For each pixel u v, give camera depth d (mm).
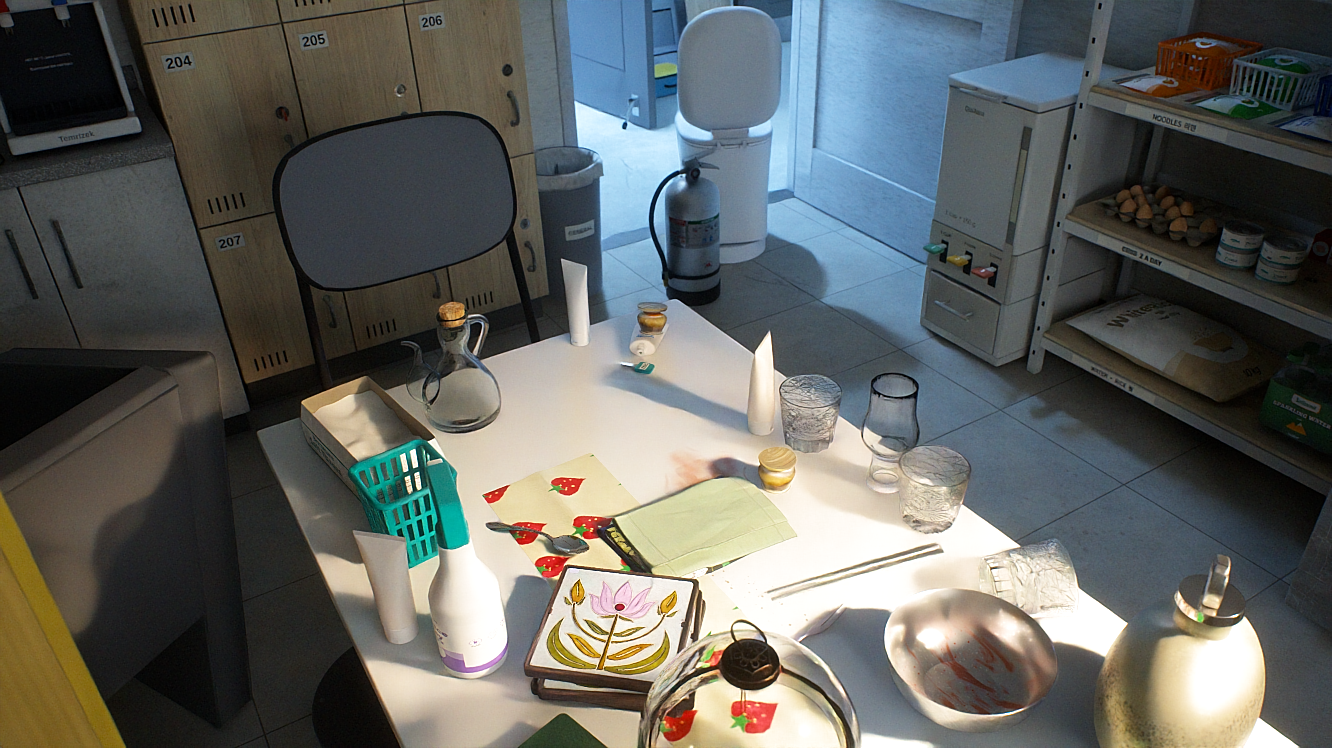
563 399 1562
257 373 2859
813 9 3671
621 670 1049
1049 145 2611
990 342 2923
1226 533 2335
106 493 1523
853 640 1125
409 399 1578
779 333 3194
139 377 1583
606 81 5049
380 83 2676
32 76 2307
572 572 1176
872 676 1081
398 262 1914
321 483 1403
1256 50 2440
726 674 830
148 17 2332
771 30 3197
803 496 1342
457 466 1425
